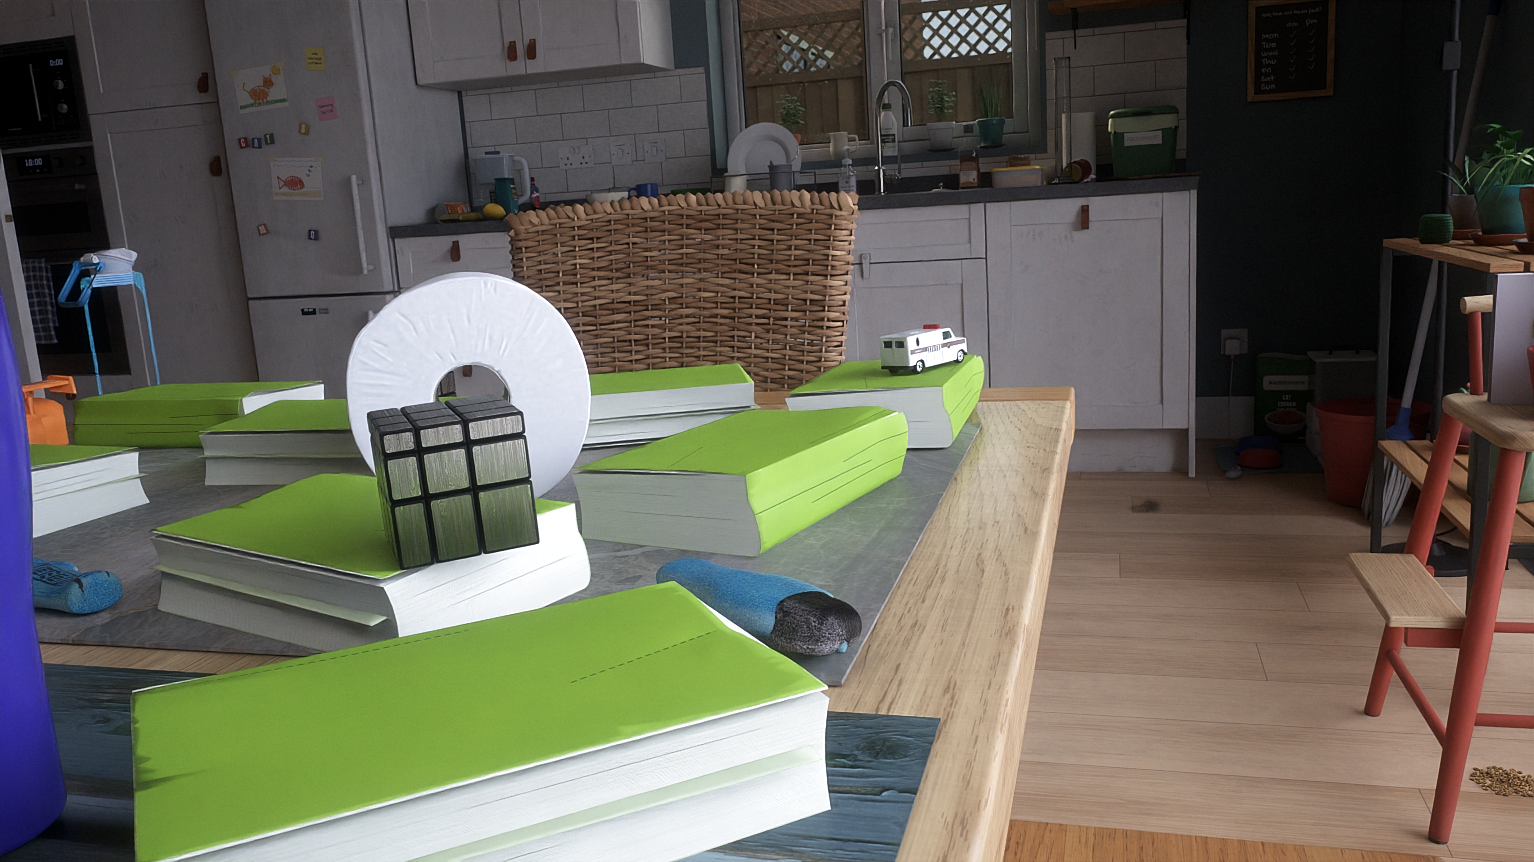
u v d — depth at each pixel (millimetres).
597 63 4227
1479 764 1836
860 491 698
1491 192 2230
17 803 356
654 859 328
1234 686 2170
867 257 3813
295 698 352
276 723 336
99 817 376
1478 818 1687
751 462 624
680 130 4524
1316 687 2144
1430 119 3478
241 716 340
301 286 4353
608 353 1545
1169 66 4013
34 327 4760
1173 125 3825
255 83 4236
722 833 337
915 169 4312
